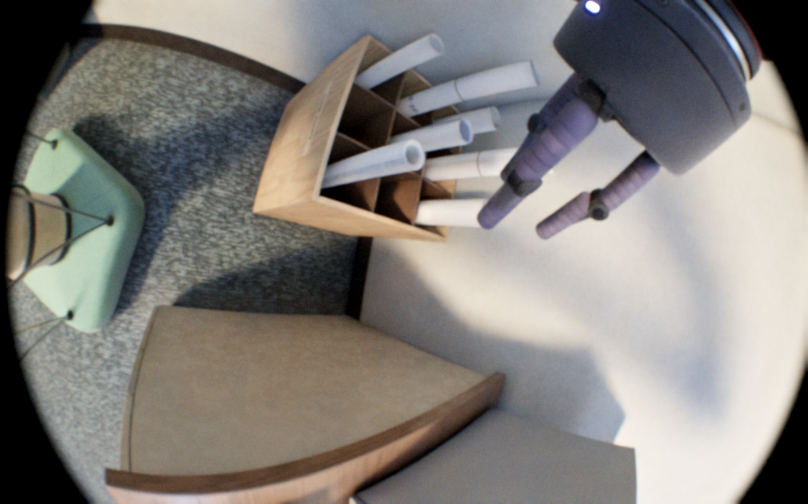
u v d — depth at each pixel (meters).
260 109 0.692
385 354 0.627
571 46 0.056
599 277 0.483
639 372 0.372
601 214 0.116
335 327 0.774
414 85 0.604
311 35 0.477
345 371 0.479
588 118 0.066
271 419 0.260
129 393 0.146
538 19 0.336
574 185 0.545
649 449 0.284
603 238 0.486
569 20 0.053
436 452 0.328
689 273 0.325
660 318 0.364
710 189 0.284
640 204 0.426
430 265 0.816
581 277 0.513
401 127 0.621
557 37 0.063
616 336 0.432
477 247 0.714
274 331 0.596
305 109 0.567
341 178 0.486
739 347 0.180
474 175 0.611
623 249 0.450
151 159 0.443
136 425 0.111
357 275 1.056
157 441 0.116
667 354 0.333
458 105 0.764
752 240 0.183
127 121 0.333
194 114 0.520
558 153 0.083
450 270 0.764
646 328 0.385
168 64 0.377
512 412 0.559
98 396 0.246
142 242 0.459
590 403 0.434
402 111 0.612
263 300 0.800
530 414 0.526
